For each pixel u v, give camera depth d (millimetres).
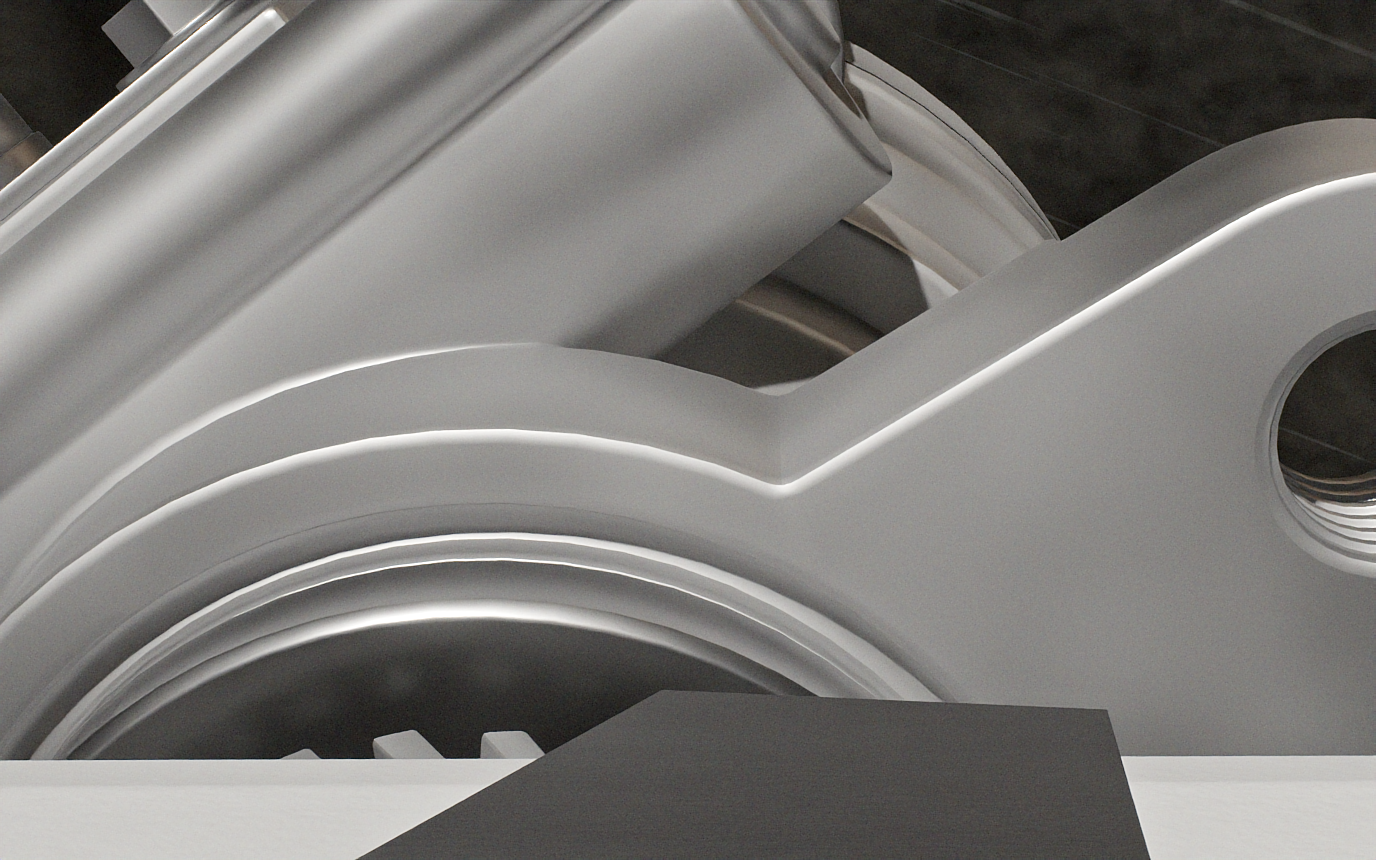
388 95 122
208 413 128
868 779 58
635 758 60
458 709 111
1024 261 124
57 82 371
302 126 123
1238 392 113
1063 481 114
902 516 115
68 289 125
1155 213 119
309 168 123
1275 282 112
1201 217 114
